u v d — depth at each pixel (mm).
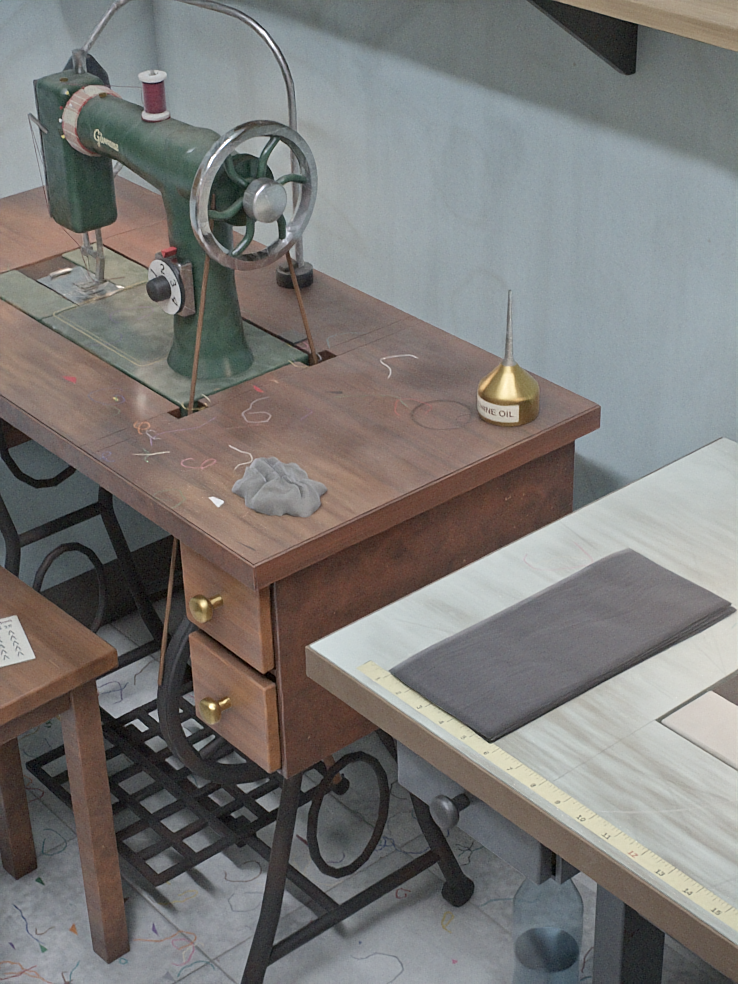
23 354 2006
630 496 1717
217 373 1943
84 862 2199
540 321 2117
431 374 1940
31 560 2742
